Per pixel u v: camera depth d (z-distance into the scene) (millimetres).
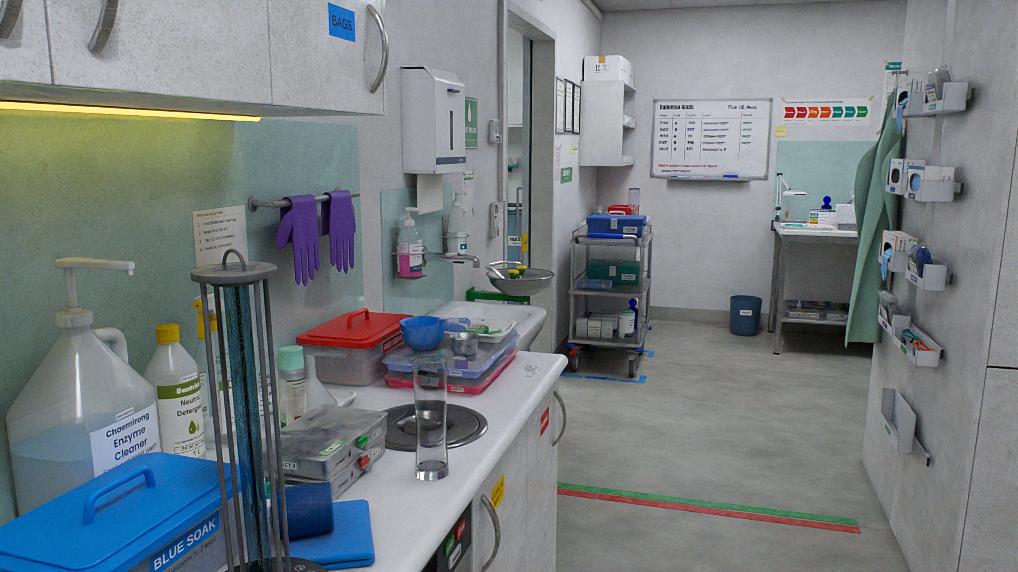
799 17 5295
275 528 788
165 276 1298
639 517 2835
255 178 1537
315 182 1768
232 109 1152
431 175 2394
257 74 981
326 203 1743
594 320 4679
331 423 1255
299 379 1361
